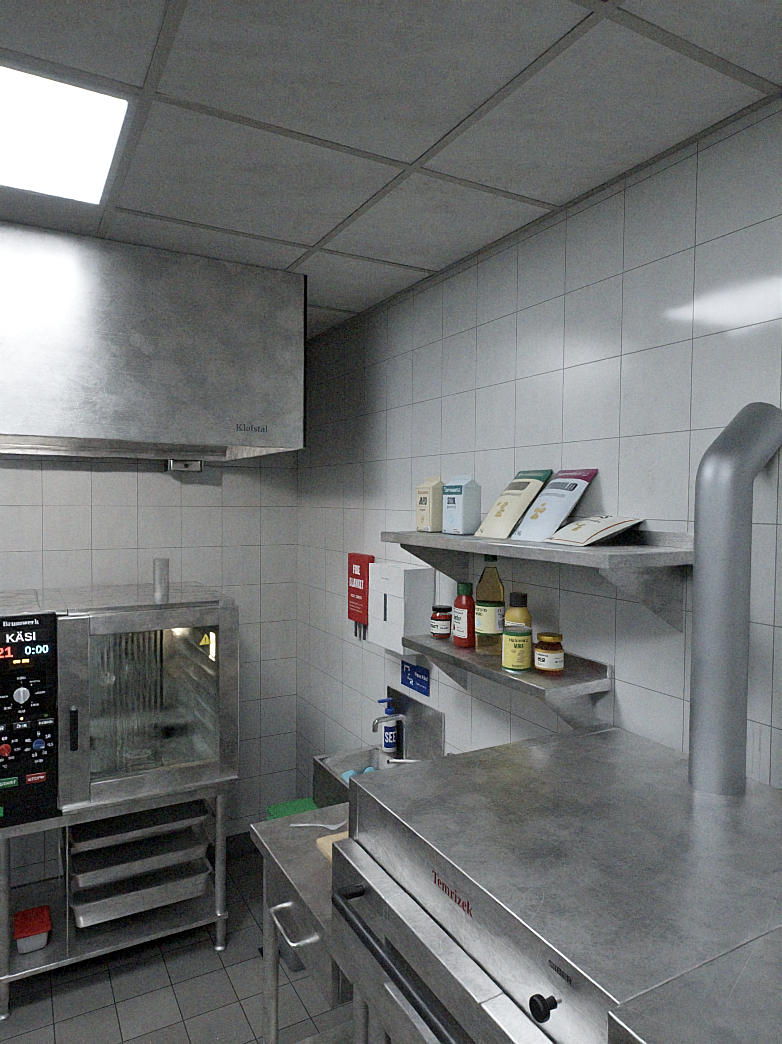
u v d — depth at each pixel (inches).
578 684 64.92
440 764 54.97
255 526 137.27
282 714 141.45
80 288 80.54
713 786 49.97
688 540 58.60
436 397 94.55
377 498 110.19
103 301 81.78
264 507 138.03
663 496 61.66
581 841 42.79
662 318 61.59
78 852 110.25
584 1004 30.85
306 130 57.51
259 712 139.04
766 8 43.00
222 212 74.14
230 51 47.48
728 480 49.01
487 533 74.26
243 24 44.78
